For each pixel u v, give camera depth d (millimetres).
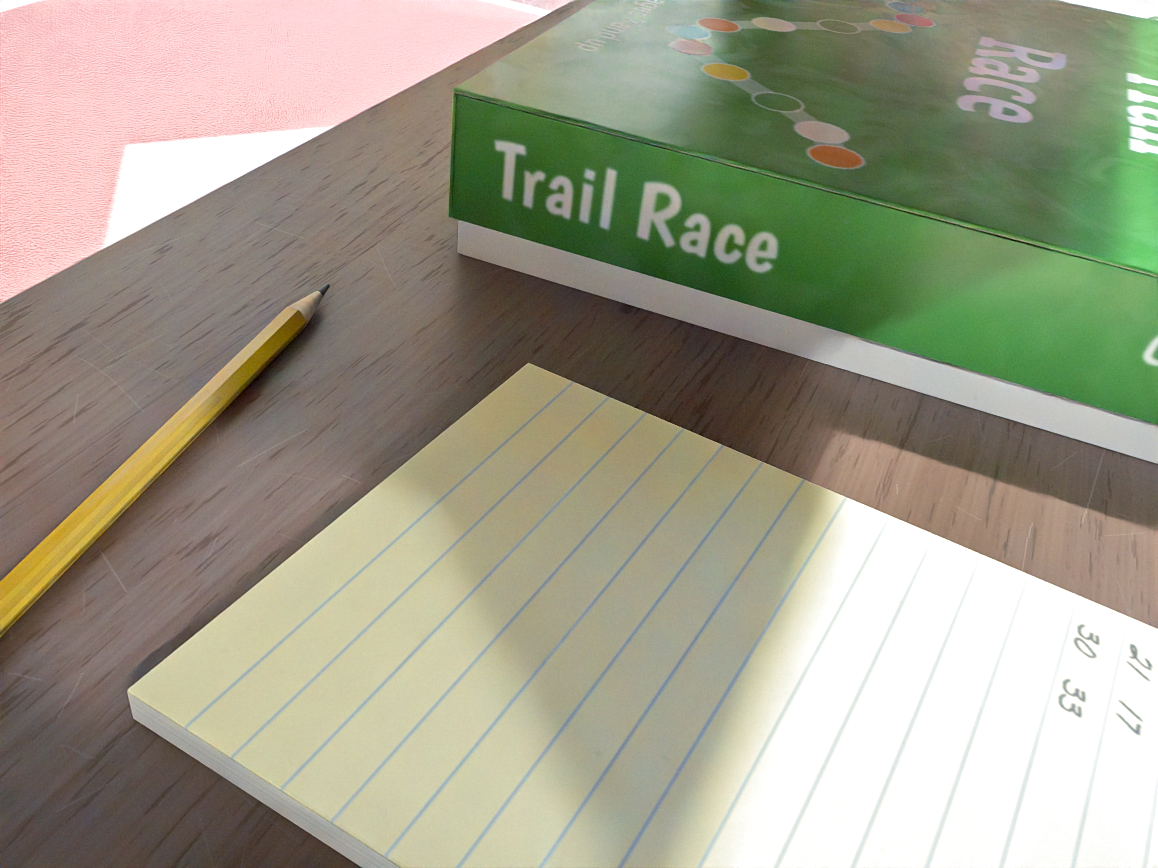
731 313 310
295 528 231
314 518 234
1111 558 253
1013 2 449
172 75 788
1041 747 196
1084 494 272
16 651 198
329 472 247
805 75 344
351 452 253
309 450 252
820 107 322
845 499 247
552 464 245
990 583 230
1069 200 286
